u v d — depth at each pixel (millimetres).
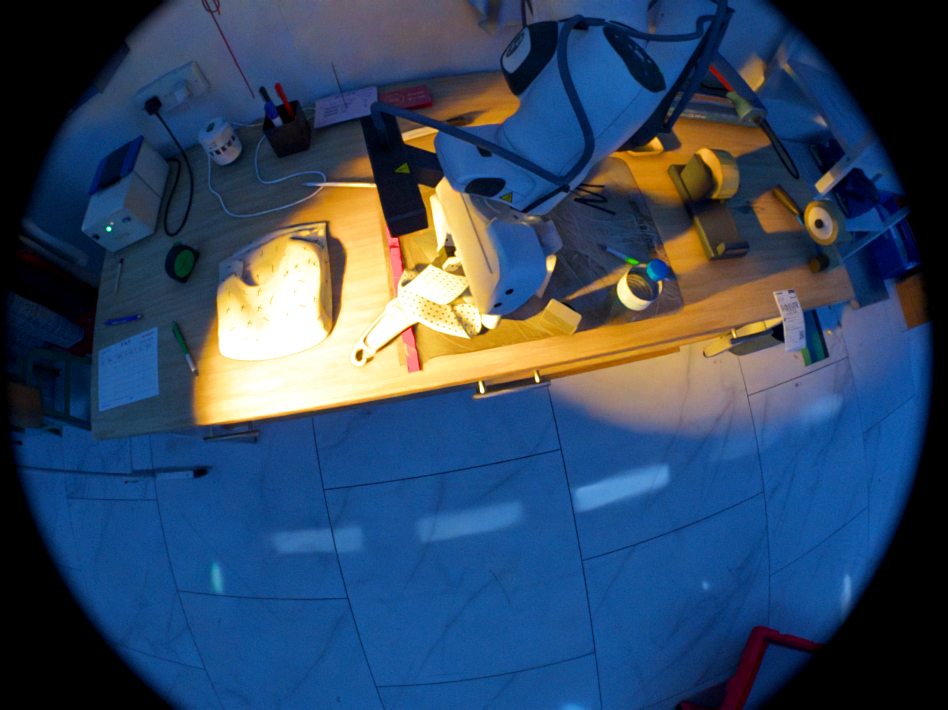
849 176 928
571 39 259
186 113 688
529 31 282
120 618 1101
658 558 1224
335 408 1171
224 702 1034
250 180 738
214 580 1199
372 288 670
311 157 746
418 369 634
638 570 1216
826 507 1222
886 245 1368
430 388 643
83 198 752
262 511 1278
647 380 1384
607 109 251
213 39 529
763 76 767
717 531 1237
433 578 1227
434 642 1164
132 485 1282
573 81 248
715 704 1012
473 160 309
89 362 1399
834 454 1280
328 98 774
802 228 709
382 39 680
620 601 1189
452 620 1187
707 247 669
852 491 1227
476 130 324
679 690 1058
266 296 659
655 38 252
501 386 1368
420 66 781
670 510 1267
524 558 1242
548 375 1376
